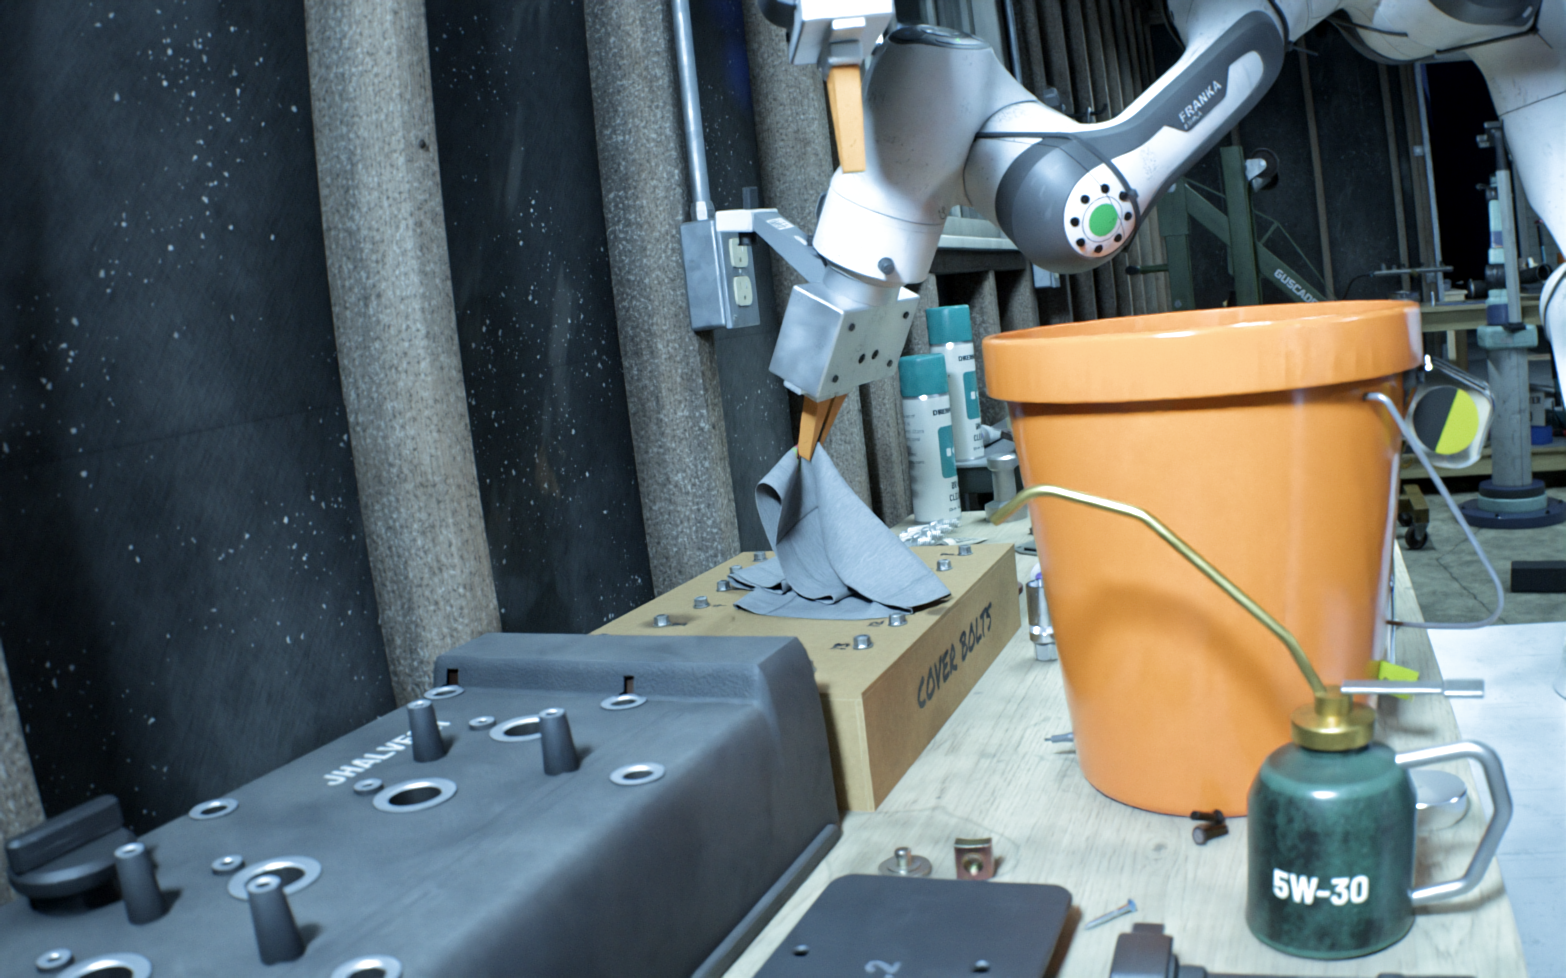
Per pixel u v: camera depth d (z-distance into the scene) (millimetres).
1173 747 638
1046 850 638
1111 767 676
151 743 667
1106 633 649
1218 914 540
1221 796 634
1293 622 604
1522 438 4338
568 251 1145
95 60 640
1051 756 772
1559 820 725
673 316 1196
